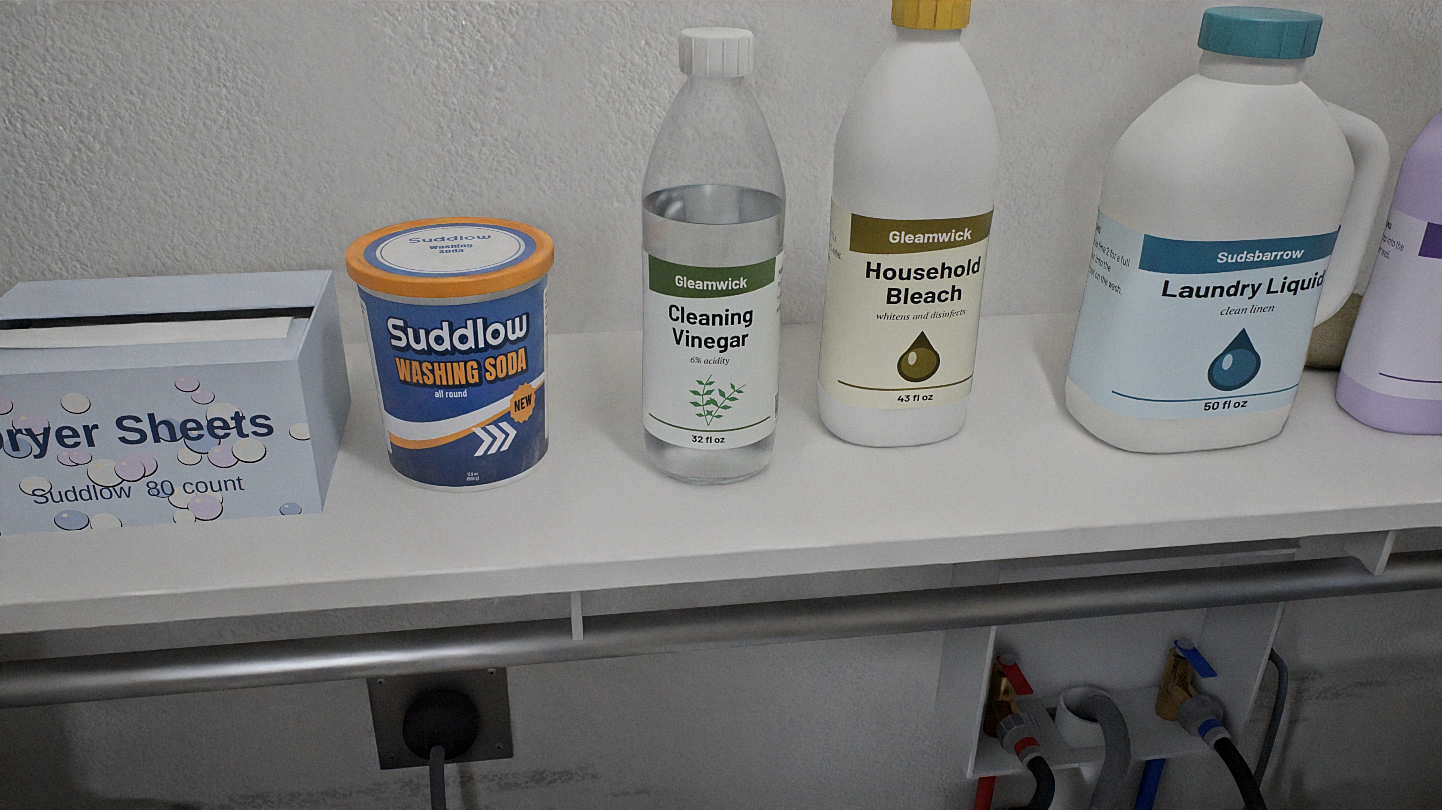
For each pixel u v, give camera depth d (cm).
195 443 57.2
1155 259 62.2
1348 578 70.2
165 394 55.8
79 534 57.9
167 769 95.5
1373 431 71.0
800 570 58.9
